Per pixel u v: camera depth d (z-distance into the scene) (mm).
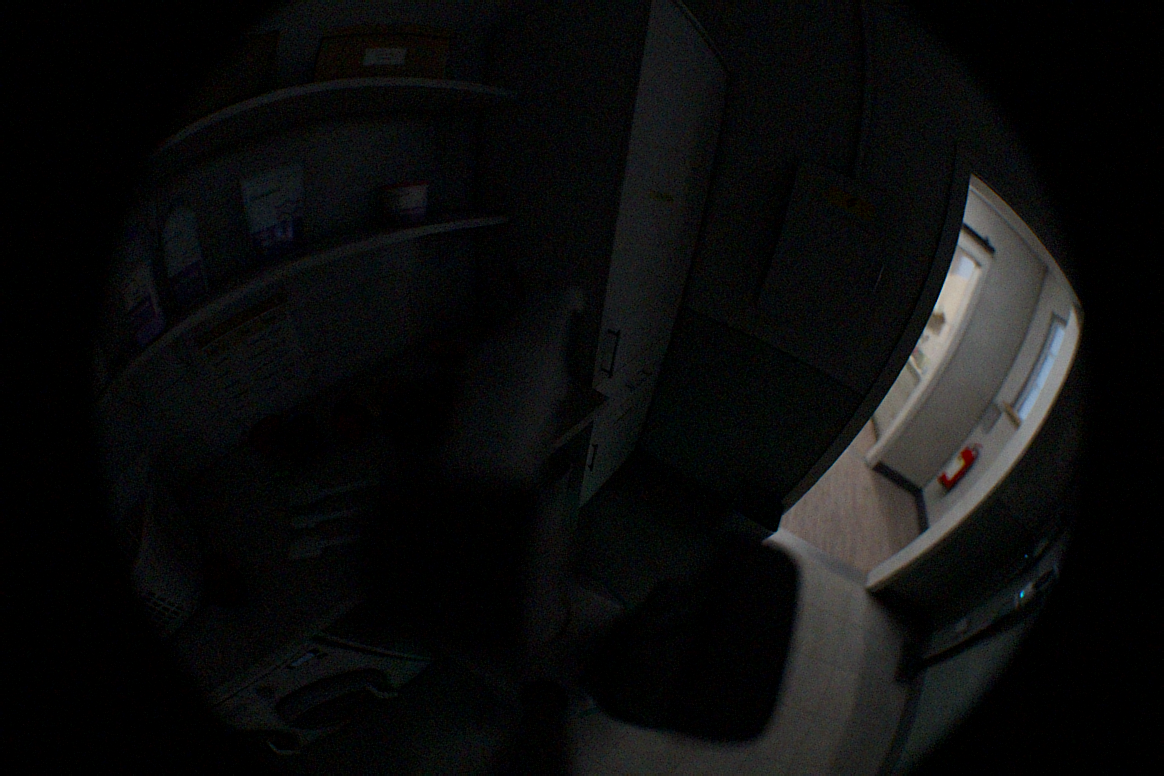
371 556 86
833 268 709
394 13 201
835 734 389
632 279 777
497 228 824
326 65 158
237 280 298
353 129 400
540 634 91
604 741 608
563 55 419
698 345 1258
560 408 763
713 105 634
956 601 523
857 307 706
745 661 146
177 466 241
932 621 625
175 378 229
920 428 1501
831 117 494
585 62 411
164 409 198
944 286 1909
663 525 1493
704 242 1034
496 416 162
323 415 625
